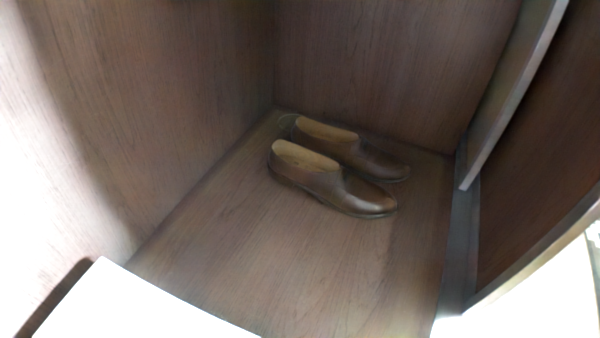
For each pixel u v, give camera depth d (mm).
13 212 286
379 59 712
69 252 385
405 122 801
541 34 428
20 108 263
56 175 336
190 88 542
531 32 487
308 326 469
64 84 307
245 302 492
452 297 512
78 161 364
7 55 228
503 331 540
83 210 395
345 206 635
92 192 403
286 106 912
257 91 802
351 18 668
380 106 798
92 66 335
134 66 400
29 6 228
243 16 605
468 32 589
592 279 624
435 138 798
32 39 247
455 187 721
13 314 301
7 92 243
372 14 644
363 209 627
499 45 578
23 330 318
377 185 662
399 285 531
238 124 771
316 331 463
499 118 563
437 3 574
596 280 618
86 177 385
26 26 235
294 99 885
